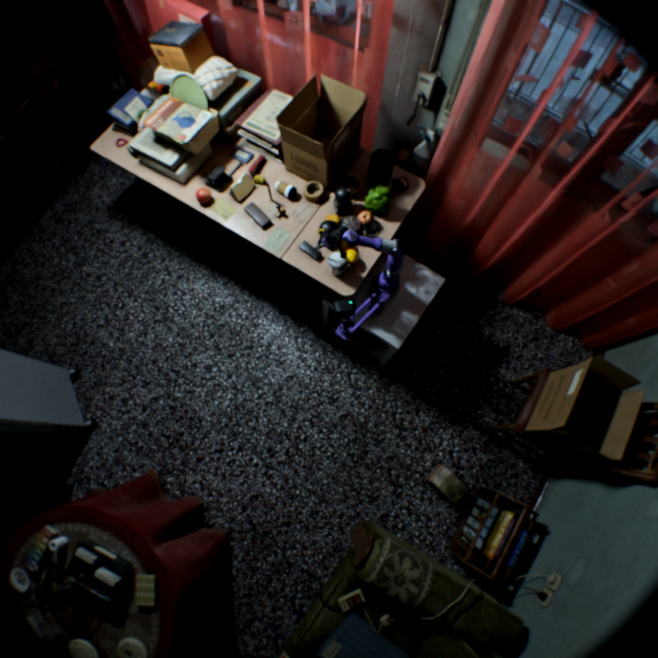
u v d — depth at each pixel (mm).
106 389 2362
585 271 1927
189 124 1689
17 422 1645
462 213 2007
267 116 1844
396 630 1604
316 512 2158
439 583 1515
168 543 1647
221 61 1715
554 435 1635
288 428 2292
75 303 2530
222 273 2583
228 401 2340
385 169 1759
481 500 2057
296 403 2334
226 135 1941
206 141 1793
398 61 1662
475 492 2180
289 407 2327
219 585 1950
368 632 1597
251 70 2006
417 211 2308
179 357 2419
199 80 1685
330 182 1861
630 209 1362
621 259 1695
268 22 1603
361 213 1776
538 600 1581
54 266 2613
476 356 2411
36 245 2667
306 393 2351
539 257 2056
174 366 2403
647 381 1782
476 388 2354
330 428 2291
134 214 2725
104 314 2505
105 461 2235
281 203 1871
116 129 1999
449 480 2098
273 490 2193
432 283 1942
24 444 1681
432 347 2429
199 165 1926
